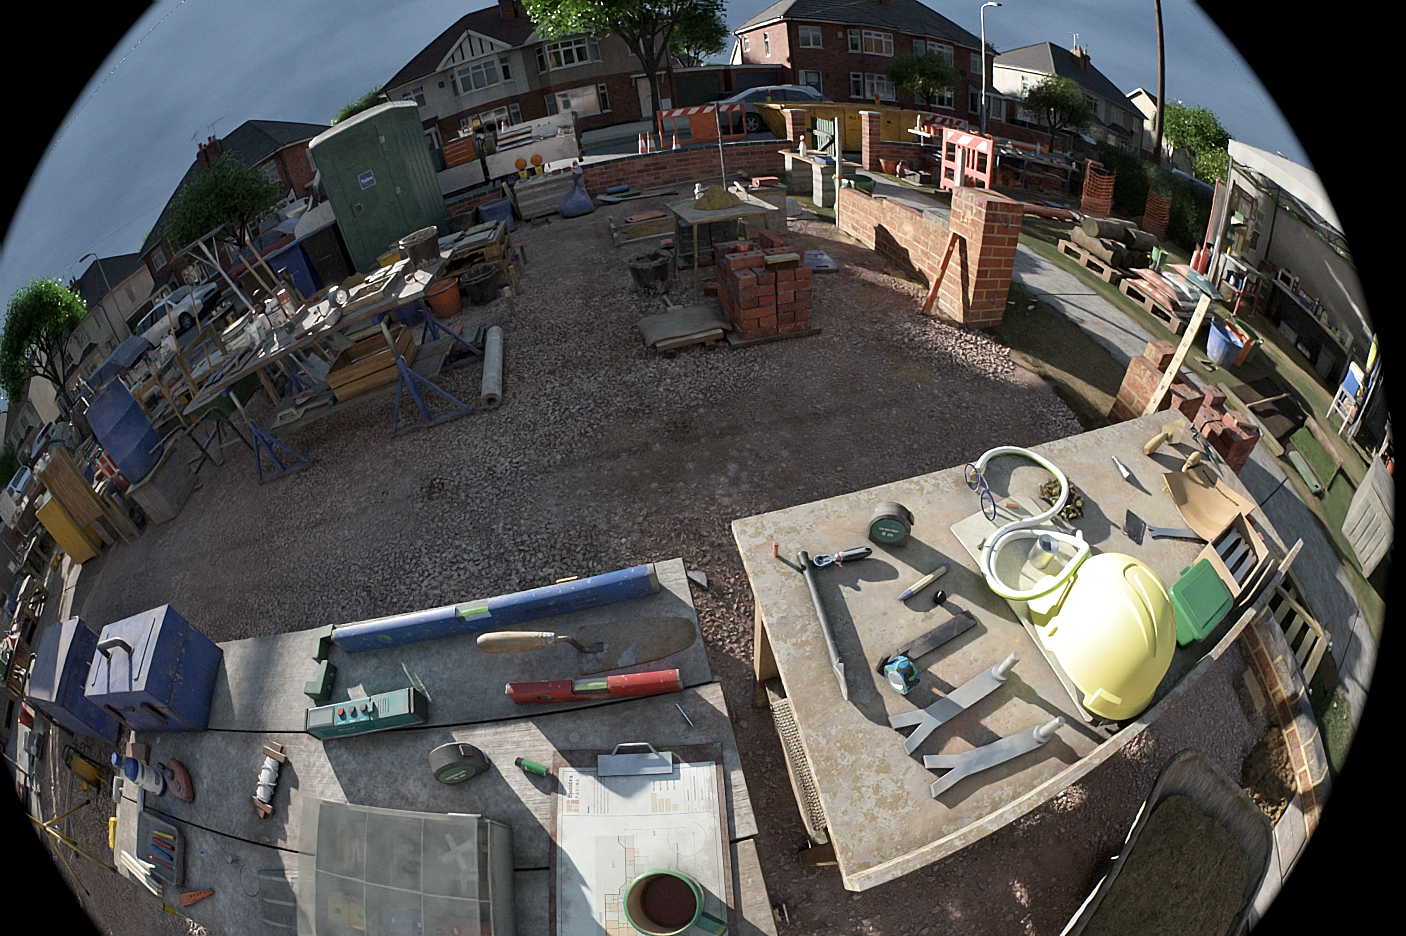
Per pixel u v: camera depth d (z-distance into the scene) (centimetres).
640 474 211.2
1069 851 84.2
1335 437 139.7
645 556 181.7
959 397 222.1
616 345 291.4
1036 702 53.5
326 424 289.6
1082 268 345.0
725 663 149.3
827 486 193.5
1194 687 99.9
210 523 237.8
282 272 295.7
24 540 262.2
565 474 217.3
